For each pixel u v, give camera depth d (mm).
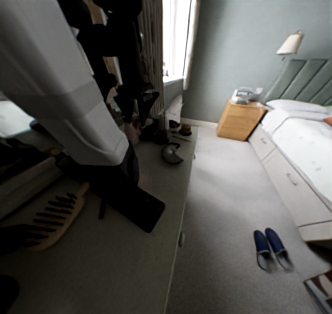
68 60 73
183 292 604
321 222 716
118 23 181
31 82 63
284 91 1563
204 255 729
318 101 1524
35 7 55
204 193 1092
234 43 1410
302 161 889
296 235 854
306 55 1314
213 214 939
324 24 1142
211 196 1071
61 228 189
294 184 937
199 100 2017
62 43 69
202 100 2003
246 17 1247
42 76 62
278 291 628
